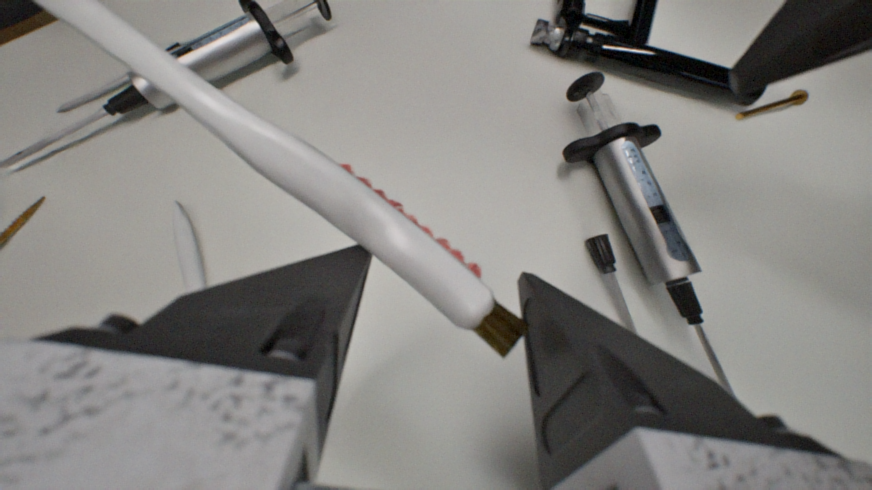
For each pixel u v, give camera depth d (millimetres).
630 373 72
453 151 287
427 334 234
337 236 257
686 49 338
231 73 309
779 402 226
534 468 208
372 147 286
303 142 99
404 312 239
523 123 300
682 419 61
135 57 88
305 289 77
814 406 226
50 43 314
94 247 248
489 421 216
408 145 288
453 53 326
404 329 235
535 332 99
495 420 217
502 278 250
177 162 275
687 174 286
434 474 205
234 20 285
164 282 241
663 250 229
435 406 219
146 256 247
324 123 293
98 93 291
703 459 53
